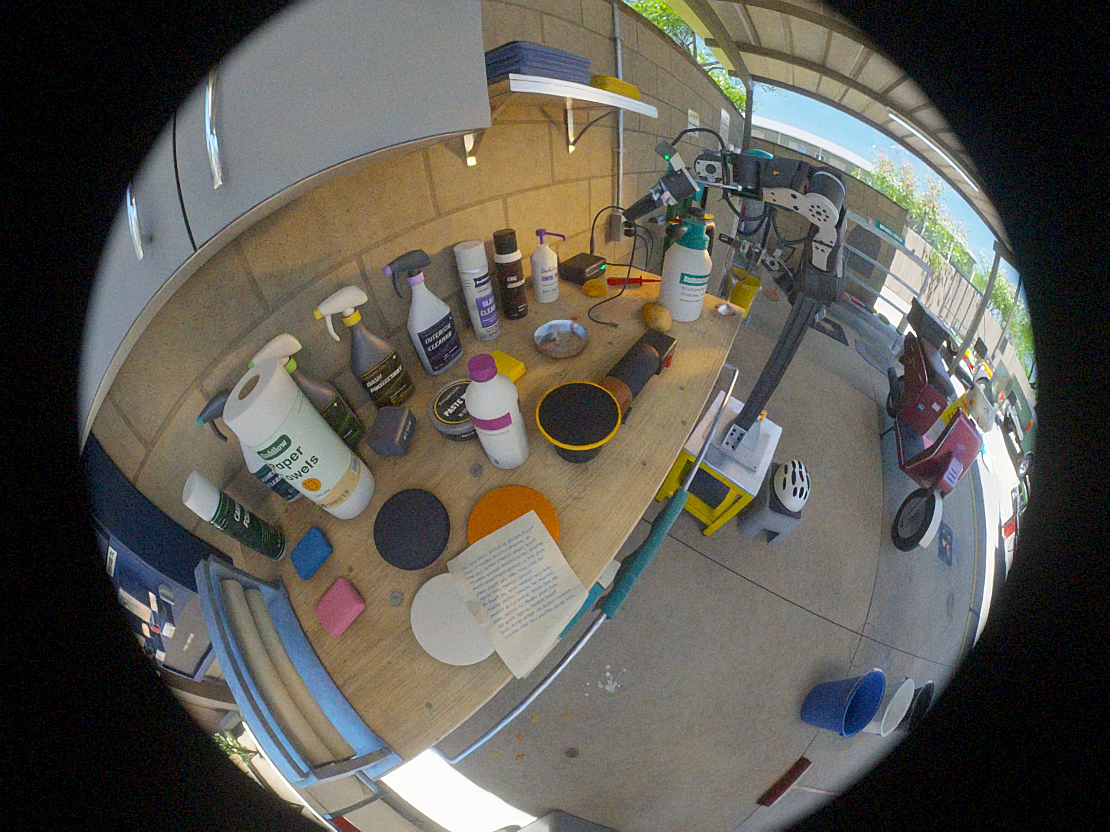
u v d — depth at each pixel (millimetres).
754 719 540
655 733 614
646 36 511
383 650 275
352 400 570
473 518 397
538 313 774
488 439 407
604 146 786
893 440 1314
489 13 225
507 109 473
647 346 546
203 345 235
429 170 451
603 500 433
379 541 368
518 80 258
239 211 113
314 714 132
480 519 396
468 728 656
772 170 261
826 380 1776
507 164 580
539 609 330
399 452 483
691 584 1046
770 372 721
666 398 558
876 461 1245
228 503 249
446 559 378
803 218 2557
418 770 443
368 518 416
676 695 725
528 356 658
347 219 381
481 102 238
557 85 304
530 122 542
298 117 101
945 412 1225
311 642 255
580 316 755
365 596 328
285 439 267
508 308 725
